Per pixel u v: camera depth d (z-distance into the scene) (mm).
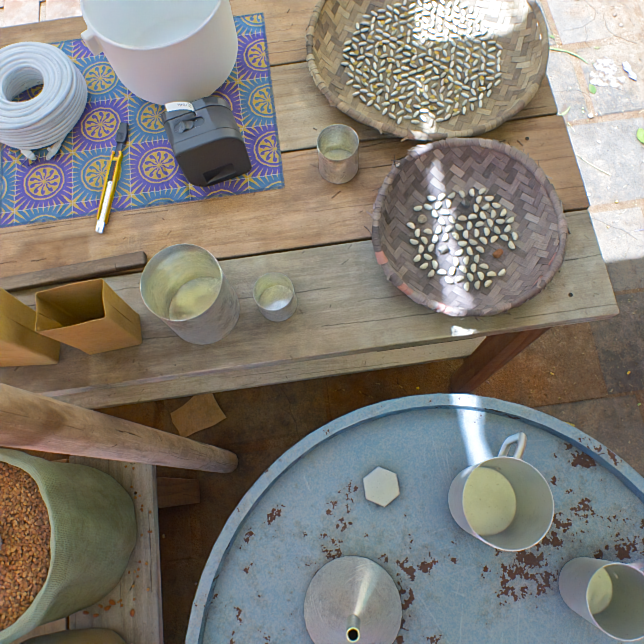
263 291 774
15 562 795
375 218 748
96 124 872
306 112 861
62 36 927
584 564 548
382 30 897
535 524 537
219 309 688
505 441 594
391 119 848
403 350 1318
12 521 813
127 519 1010
